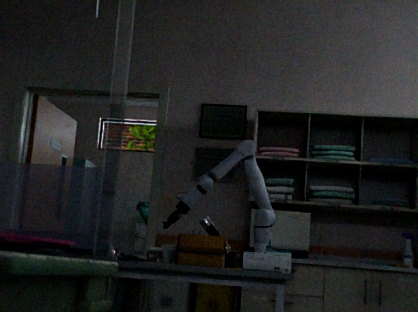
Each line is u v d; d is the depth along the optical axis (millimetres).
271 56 5793
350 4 5795
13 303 1205
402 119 5336
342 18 5783
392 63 5676
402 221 5461
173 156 5740
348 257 5430
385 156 5551
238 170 5663
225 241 3584
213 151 5702
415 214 5459
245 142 4100
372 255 5433
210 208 5635
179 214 3983
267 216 3938
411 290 4896
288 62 5769
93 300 1587
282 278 3326
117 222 8650
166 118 5788
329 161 5277
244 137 5683
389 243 5443
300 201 5251
